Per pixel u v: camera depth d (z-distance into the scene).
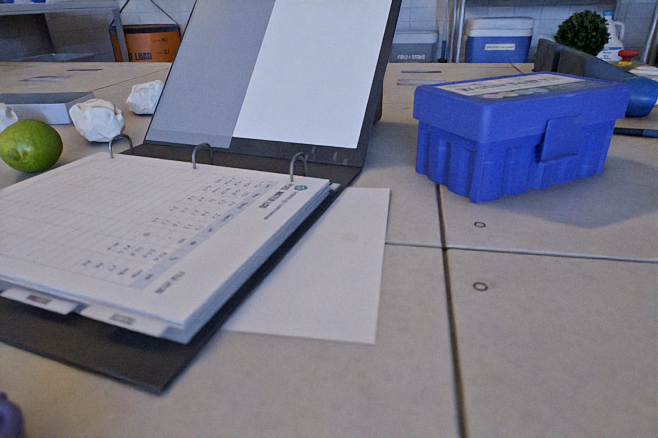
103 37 3.027
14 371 0.233
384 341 0.247
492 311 0.269
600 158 0.459
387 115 0.707
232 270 0.284
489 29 2.422
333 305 0.277
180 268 0.287
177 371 0.226
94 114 0.582
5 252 0.311
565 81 0.448
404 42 2.693
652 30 2.168
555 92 0.396
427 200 0.414
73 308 0.272
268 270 0.307
